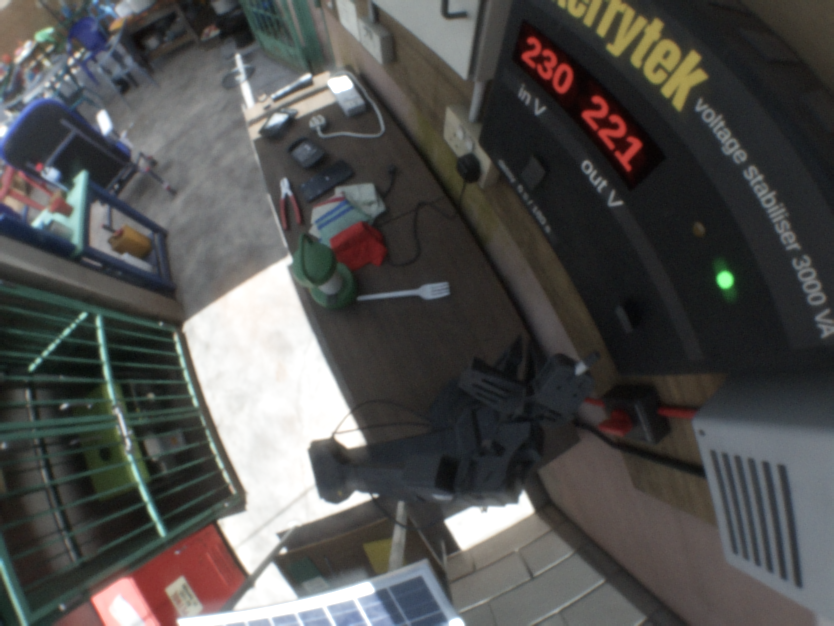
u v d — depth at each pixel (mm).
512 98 193
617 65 102
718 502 177
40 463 710
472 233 813
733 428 153
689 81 75
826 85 58
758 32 59
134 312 1177
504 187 513
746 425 142
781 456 110
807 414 99
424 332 705
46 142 757
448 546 1344
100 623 550
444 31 259
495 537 1325
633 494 524
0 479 483
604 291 215
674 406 320
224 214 1694
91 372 1232
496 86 200
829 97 52
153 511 746
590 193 179
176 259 1638
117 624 567
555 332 626
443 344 700
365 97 848
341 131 817
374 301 717
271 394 1492
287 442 1446
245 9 1517
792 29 58
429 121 639
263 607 549
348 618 533
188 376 1403
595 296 230
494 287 726
